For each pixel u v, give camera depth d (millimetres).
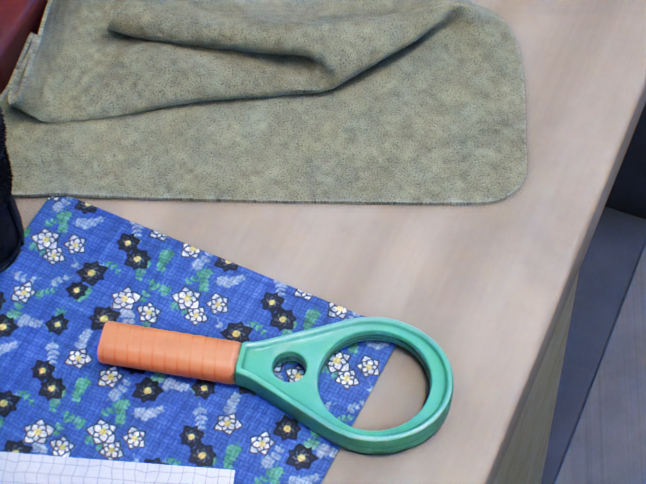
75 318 743
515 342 733
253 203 778
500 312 742
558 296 748
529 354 730
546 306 743
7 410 717
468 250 761
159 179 784
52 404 719
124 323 726
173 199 779
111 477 698
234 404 717
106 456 704
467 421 712
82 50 825
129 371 727
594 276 1697
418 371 726
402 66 820
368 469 700
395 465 701
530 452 1018
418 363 728
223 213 775
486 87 811
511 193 775
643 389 1746
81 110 803
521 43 830
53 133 801
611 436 1716
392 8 841
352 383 722
